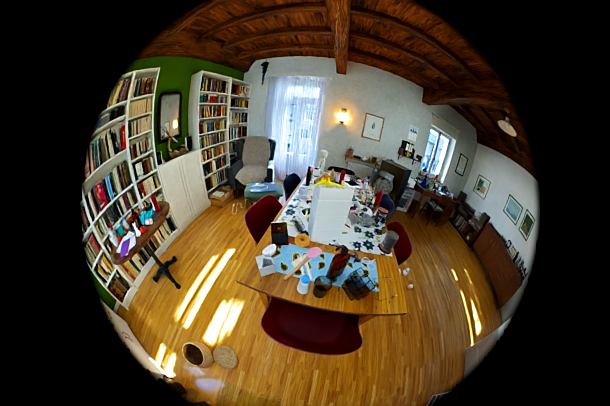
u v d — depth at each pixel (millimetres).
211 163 2089
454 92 885
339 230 889
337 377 565
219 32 561
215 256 1450
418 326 885
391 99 2139
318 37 1126
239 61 1635
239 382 396
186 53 531
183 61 631
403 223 2574
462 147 2106
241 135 2777
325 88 2500
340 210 799
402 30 384
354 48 1297
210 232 1748
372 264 784
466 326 550
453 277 1369
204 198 2046
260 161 2817
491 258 1064
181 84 908
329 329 675
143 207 849
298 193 1410
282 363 664
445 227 2648
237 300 1089
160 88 594
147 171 850
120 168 418
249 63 1913
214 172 2204
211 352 556
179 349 397
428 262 1700
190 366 308
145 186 865
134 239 498
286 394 392
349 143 2856
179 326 606
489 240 1263
